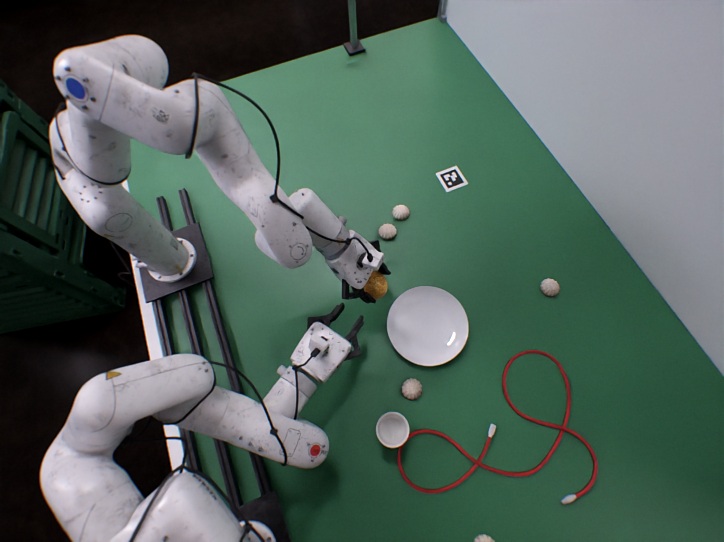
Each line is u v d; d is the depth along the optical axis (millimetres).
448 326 924
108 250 1804
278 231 619
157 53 563
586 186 1060
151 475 1419
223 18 2490
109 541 462
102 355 1602
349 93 1248
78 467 506
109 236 736
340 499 785
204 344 918
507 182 1102
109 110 488
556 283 950
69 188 705
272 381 882
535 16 999
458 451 820
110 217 696
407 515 772
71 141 619
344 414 852
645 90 799
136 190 1100
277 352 909
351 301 959
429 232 1037
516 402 859
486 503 779
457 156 1141
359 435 834
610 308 946
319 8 2522
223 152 577
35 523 1356
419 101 1232
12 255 1158
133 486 523
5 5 2583
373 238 1031
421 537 757
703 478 793
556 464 807
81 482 485
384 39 1355
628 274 983
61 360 1595
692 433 829
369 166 1128
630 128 866
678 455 812
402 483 796
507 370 883
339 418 849
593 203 1059
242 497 787
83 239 1504
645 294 960
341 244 756
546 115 1101
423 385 876
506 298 959
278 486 795
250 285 978
